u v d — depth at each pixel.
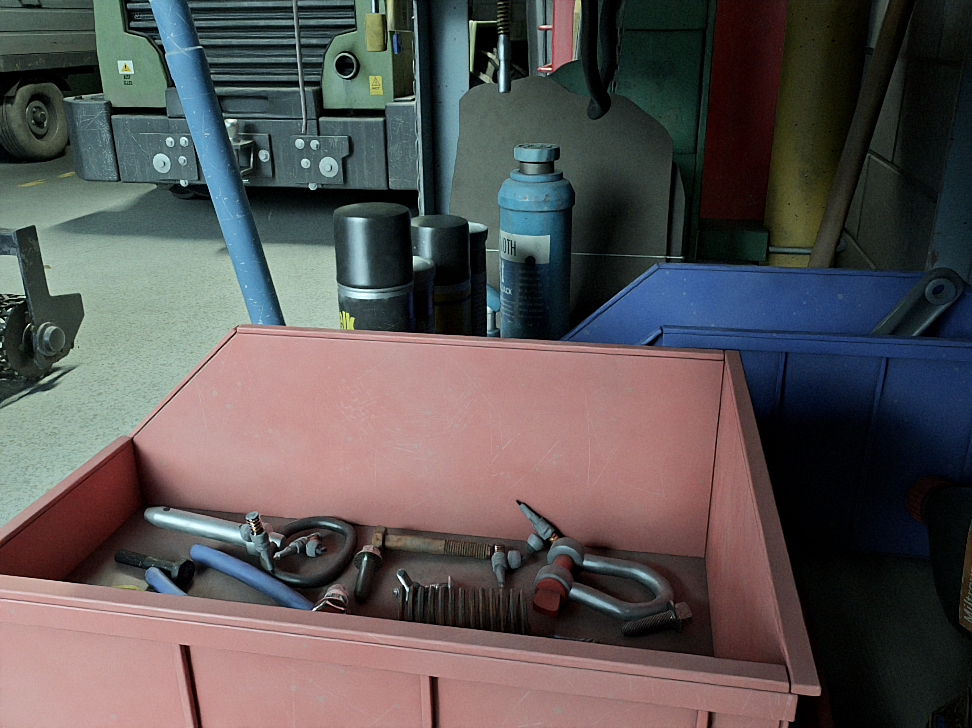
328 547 0.654
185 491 0.702
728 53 1.991
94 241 2.906
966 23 1.293
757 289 0.911
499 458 0.637
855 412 0.733
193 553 0.630
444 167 1.210
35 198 3.651
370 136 2.657
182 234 2.991
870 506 0.762
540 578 0.578
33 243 1.676
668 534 0.634
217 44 2.700
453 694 0.328
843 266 2.043
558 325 1.045
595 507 0.637
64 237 2.966
